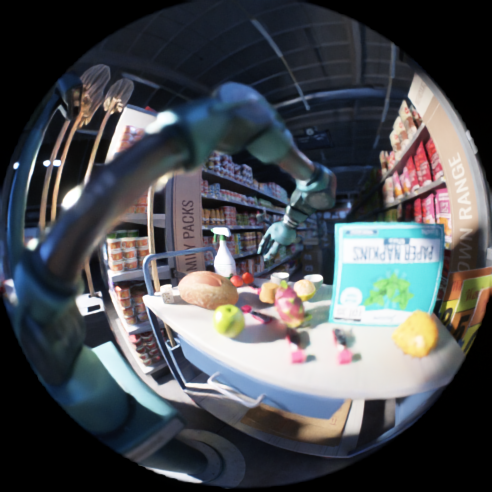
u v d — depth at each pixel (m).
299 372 0.174
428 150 0.340
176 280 0.962
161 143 0.118
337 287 0.294
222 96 0.133
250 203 1.992
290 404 0.154
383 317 0.216
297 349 0.236
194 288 0.437
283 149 0.222
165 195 0.893
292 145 0.232
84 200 0.079
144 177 0.121
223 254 0.686
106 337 0.304
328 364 0.175
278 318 0.369
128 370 0.174
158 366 0.710
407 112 0.335
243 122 0.158
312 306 0.408
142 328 0.695
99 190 0.088
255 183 2.106
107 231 0.114
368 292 0.246
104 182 0.090
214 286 0.434
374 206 1.975
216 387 0.206
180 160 0.144
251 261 1.920
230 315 0.289
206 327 0.337
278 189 2.918
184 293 0.456
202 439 0.244
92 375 0.069
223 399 0.490
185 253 0.688
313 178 0.285
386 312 0.213
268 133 0.202
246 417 0.363
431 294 0.135
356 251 0.265
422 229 0.159
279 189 2.974
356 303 0.263
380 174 1.392
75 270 0.085
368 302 0.245
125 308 0.662
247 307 0.421
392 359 0.116
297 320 0.308
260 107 0.166
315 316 0.349
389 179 1.172
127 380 0.146
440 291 0.312
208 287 0.428
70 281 0.080
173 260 0.949
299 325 0.314
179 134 0.123
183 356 0.618
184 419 0.118
